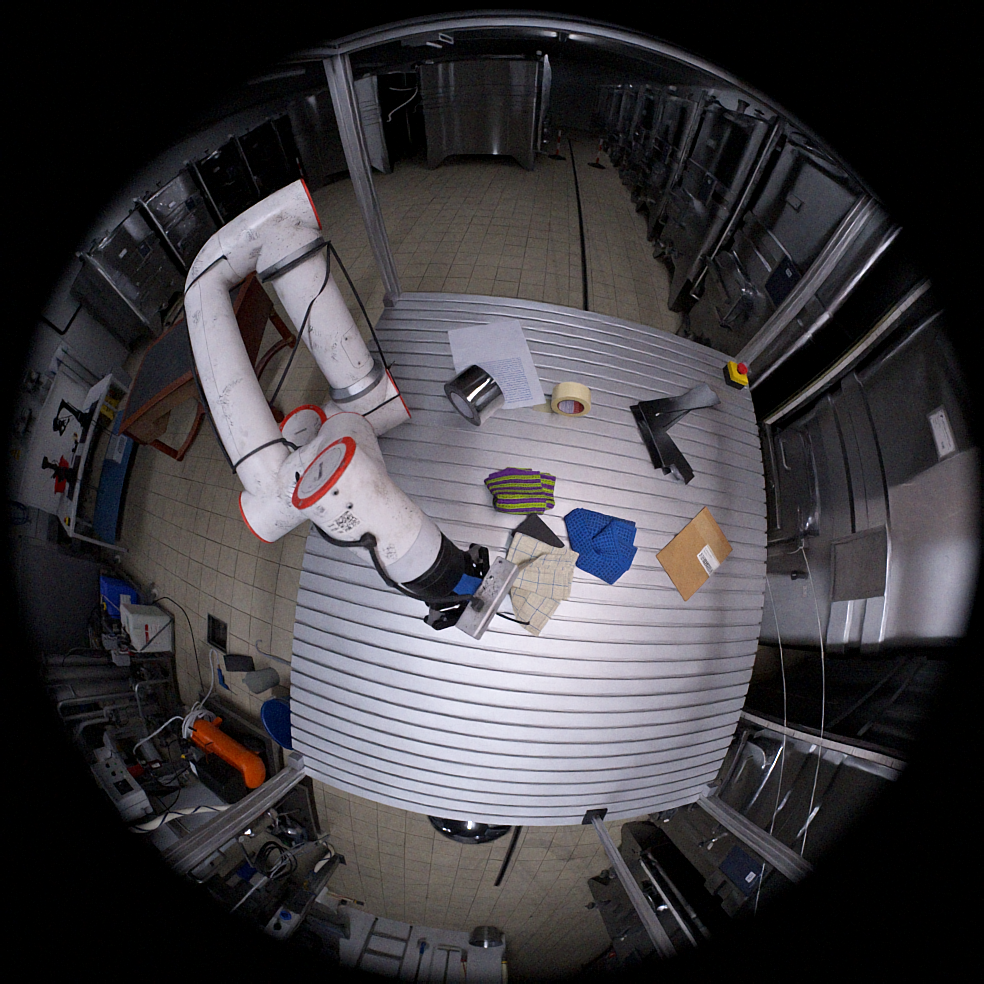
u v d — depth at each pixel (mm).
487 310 902
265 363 1819
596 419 825
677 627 693
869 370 387
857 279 282
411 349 865
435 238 2224
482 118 1804
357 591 712
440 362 853
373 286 2068
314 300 380
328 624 691
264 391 1855
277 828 753
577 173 2782
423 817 1237
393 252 2181
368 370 528
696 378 860
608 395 834
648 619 699
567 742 639
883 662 519
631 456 795
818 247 399
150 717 958
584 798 580
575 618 714
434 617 394
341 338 453
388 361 856
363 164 406
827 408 641
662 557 730
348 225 2368
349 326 456
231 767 772
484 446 795
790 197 367
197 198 1243
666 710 640
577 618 714
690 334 1597
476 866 1104
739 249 981
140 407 1019
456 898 946
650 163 1541
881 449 389
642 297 2067
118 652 736
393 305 900
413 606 707
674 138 1003
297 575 1578
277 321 1632
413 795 583
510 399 825
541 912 848
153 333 2021
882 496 382
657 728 628
